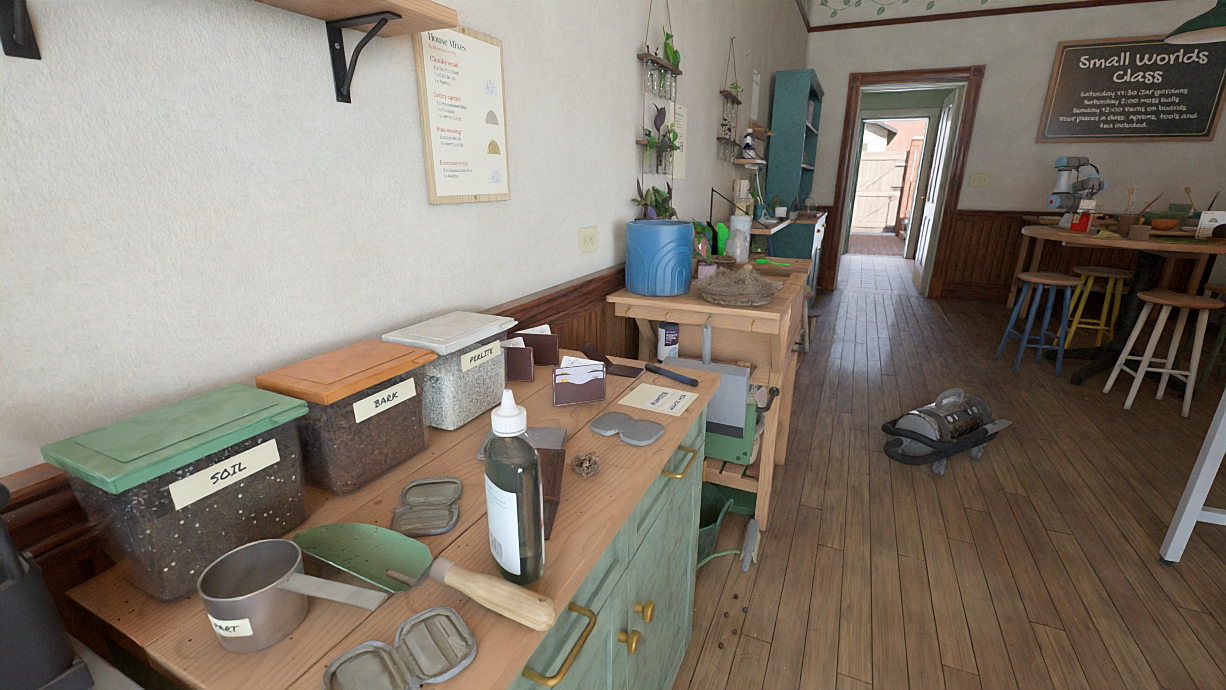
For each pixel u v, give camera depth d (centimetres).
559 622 59.6
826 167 554.6
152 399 58.9
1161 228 287.5
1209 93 420.7
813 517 192.1
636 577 81.8
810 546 176.9
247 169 64.9
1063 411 280.6
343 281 79.6
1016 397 298.6
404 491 66.9
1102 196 468.0
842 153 543.3
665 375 107.0
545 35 118.5
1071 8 440.9
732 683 128.5
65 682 38.7
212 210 62.0
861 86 526.4
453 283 102.0
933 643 139.5
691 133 225.1
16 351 48.4
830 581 161.4
